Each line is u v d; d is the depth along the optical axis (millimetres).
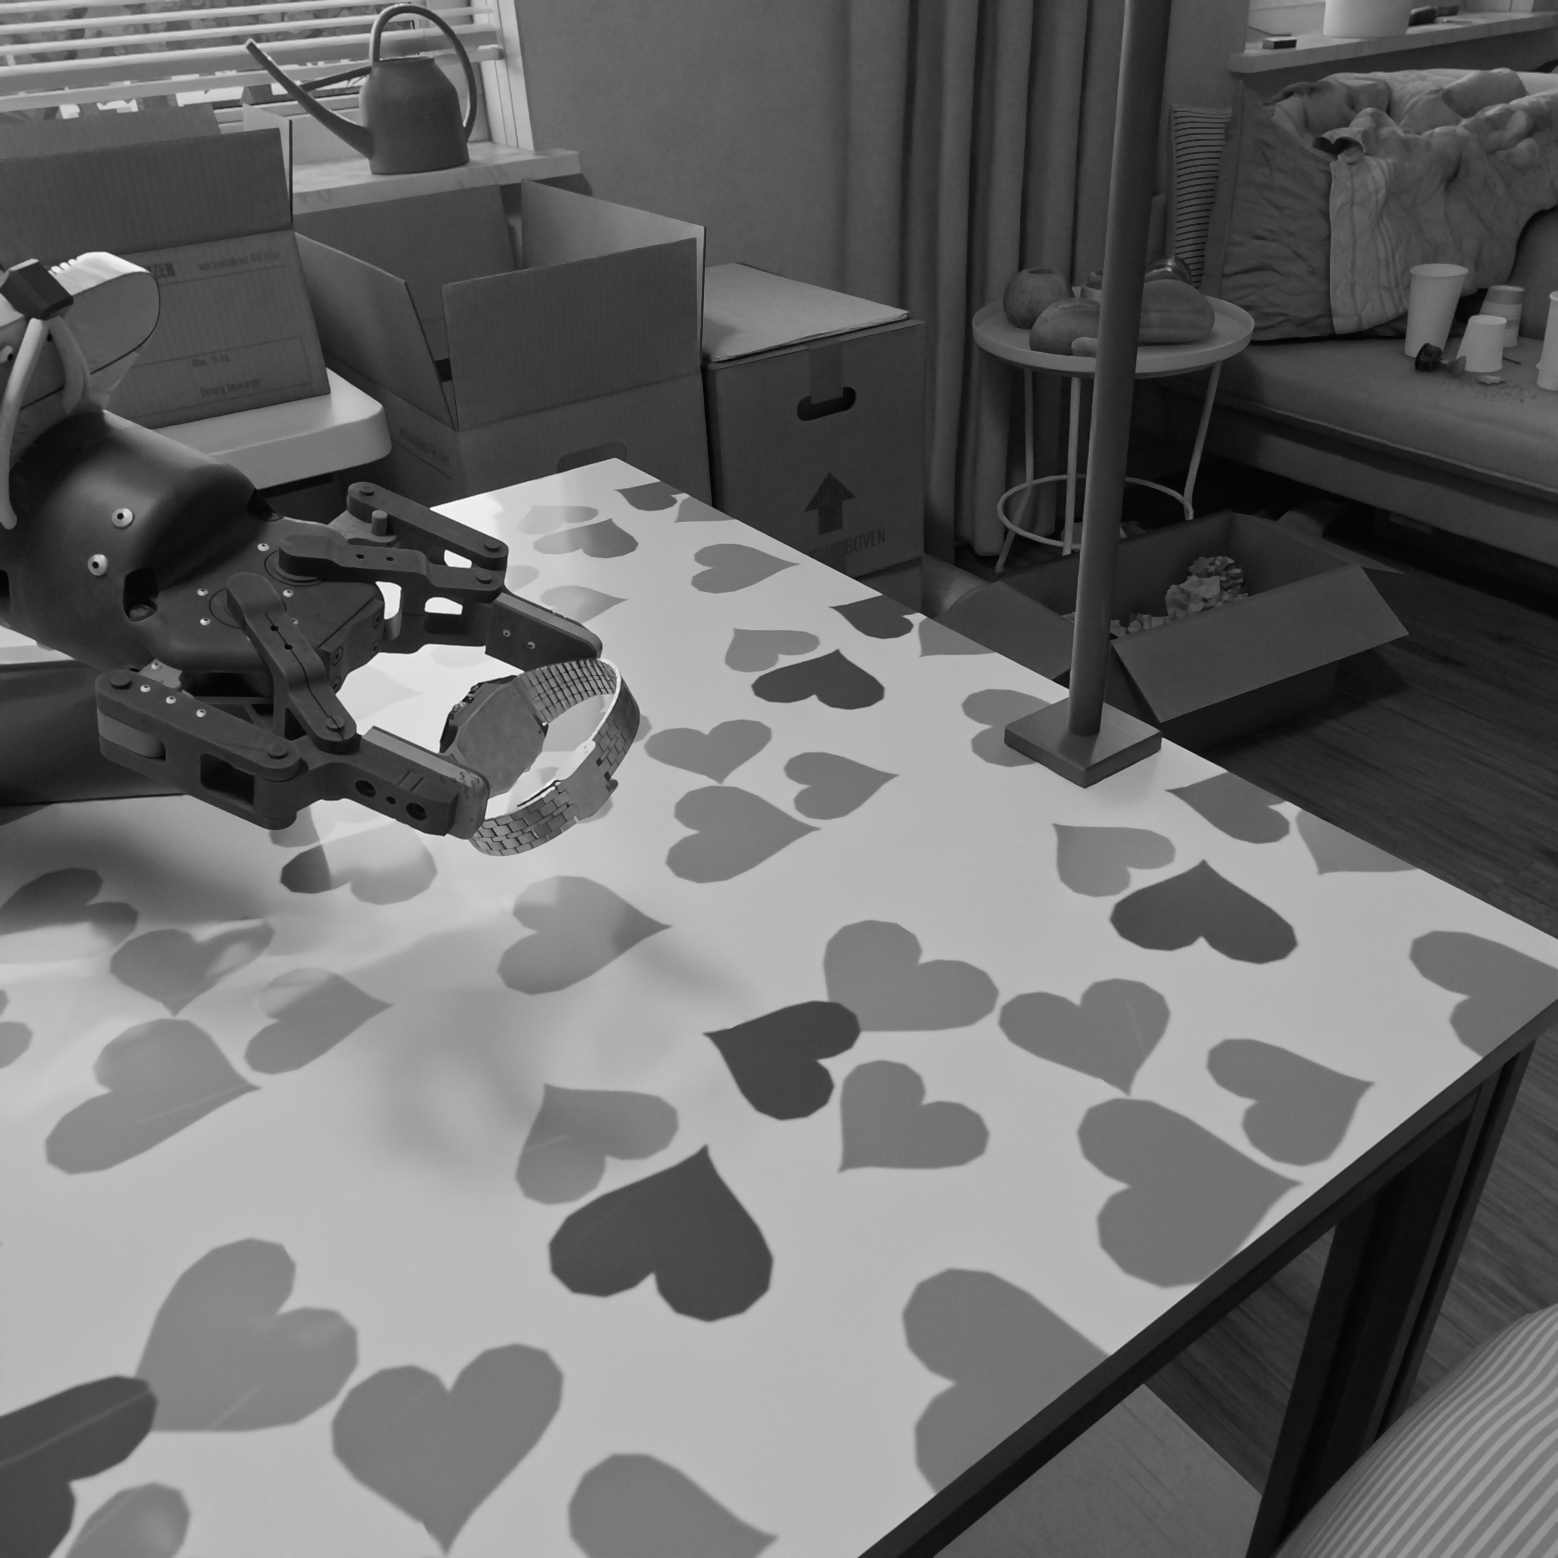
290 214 1309
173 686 370
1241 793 684
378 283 1437
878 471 1823
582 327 1485
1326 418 2311
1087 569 663
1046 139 2305
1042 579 2115
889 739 742
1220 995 561
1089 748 703
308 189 1754
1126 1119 507
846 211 2238
